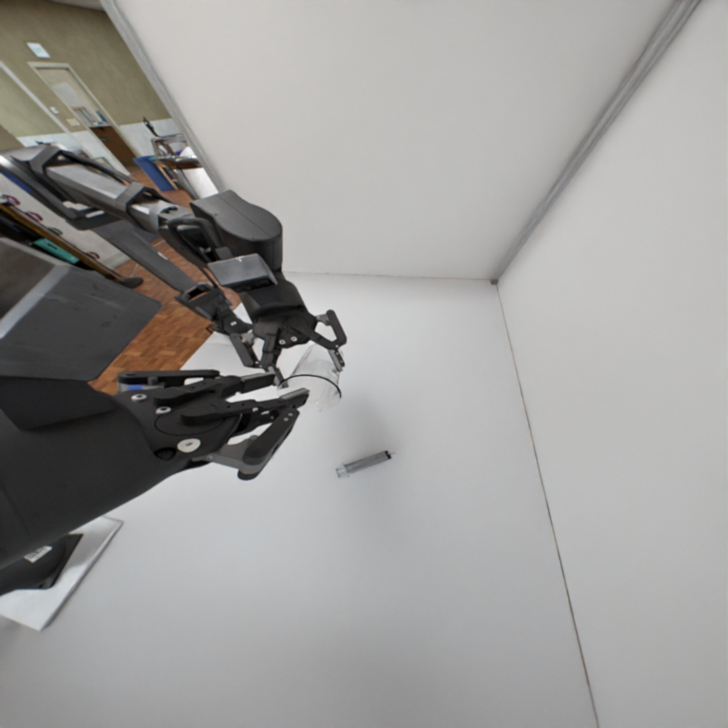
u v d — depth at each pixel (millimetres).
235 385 179
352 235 646
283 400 165
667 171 260
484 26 305
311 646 267
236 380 176
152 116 6661
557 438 344
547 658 251
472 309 633
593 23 291
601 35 298
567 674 243
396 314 641
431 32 316
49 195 274
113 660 271
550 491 338
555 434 350
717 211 209
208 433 112
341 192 539
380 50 338
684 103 256
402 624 273
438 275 735
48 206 294
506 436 406
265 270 167
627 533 230
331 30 328
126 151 6992
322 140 451
